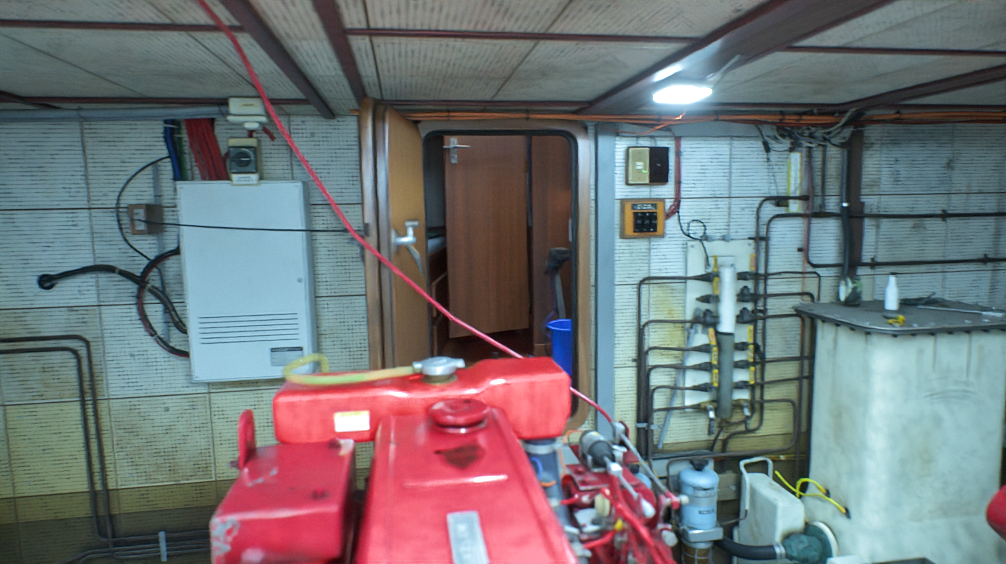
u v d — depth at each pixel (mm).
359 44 1119
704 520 2102
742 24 983
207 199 1804
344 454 848
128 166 1879
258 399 2023
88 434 1942
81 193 1867
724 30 1037
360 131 1384
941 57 1306
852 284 2091
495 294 3116
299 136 1947
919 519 1901
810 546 1986
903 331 1744
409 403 957
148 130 1876
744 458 2278
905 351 1823
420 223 1866
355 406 944
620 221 2137
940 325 1766
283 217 1843
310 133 1951
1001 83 1621
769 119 2042
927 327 1750
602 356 2151
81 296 1901
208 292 1835
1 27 978
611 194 2086
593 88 1587
